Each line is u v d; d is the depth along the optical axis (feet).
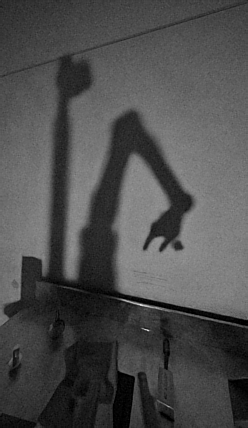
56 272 2.146
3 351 1.334
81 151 2.087
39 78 2.344
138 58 1.888
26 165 2.368
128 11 1.946
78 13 2.170
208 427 0.911
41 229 2.246
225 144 1.583
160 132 1.782
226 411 0.987
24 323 1.652
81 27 2.148
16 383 1.100
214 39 1.644
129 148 1.887
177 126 1.728
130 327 1.648
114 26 1.997
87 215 2.030
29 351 1.342
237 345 1.387
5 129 2.525
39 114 2.323
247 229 1.505
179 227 1.690
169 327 1.561
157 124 1.795
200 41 1.684
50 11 2.321
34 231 2.283
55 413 0.947
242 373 1.221
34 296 2.247
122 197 1.894
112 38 2.001
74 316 1.782
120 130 1.929
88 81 2.088
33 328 1.590
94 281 1.971
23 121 2.414
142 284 1.790
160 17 1.823
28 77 2.411
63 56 2.218
